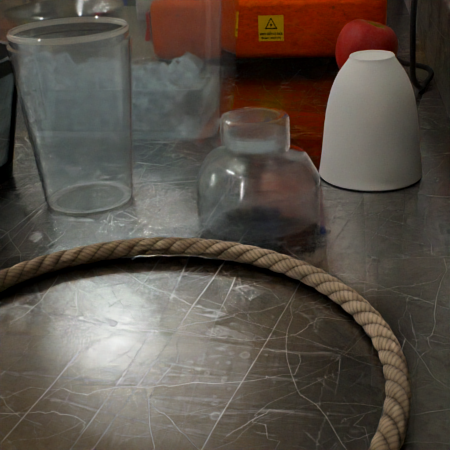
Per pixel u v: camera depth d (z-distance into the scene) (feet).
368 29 2.691
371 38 2.683
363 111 1.813
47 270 1.540
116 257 1.589
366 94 1.806
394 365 1.156
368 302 1.335
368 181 1.859
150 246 1.585
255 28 2.999
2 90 1.926
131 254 1.590
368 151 1.836
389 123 1.816
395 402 1.076
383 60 1.812
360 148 1.840
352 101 1.822
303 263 1.462
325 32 2.966
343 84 1.842
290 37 2.994
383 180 1.856
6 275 1.491
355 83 1.817
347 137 1.848
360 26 2.705
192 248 1.571
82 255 1.566
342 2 2.914
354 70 1.826
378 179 1.855
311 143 2.215
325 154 1.929
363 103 1.810
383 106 1.805
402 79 1.826
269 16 2.970
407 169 1.871
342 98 1.841
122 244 1.585
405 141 1.846
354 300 1.336
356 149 1.845
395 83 1.811
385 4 2.927
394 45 2.725
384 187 1.861
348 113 1.832
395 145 1.836
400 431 1.029
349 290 1.366
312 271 1.436
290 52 3.019
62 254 1.557
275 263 1.494
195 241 1.576
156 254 1.595
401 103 1.819
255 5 2.965
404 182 1.874
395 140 1.832
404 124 1.832
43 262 1.536
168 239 1.586
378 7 2.908
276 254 1.500
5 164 2.052
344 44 2.732
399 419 1.043
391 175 1.855
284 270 1.479
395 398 1.084
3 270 1.498
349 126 1.837
